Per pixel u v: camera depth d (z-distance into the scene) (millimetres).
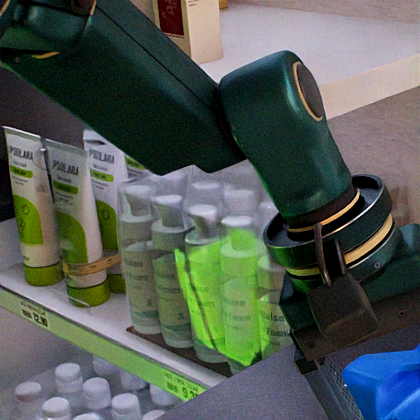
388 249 542
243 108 513
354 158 1184
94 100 475
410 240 554
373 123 1146
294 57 526
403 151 1128
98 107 480
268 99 508
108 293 1251
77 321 1210
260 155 525
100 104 478
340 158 549
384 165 1155
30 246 1283
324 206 533
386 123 1132
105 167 1214
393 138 1132
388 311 558
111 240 1241
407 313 557
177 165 535
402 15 1068
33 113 1711
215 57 981
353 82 895
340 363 836
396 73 932
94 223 1201
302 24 1096
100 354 1185
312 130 516
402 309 556
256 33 1073
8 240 1550
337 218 588
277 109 508
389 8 1077
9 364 1606
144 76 464
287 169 528
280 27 1091
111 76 460
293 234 584
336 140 1195
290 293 566
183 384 1081
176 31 967
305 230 540
